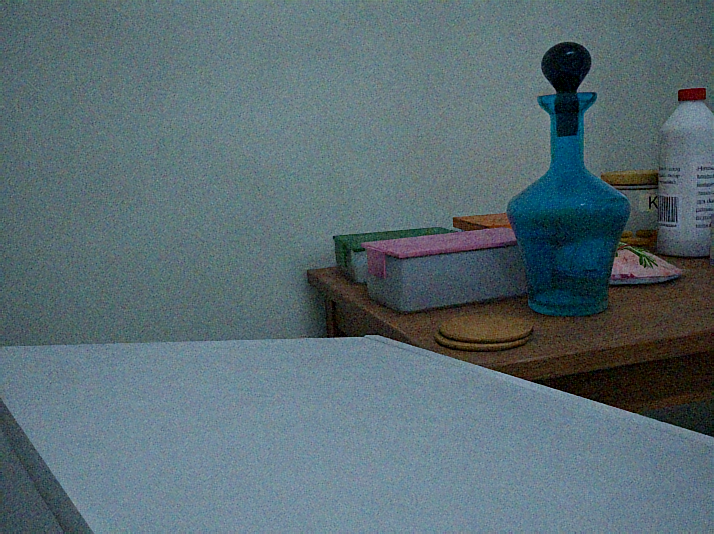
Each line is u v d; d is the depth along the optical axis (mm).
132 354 497
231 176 1076
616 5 1227
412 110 1146
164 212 1054
